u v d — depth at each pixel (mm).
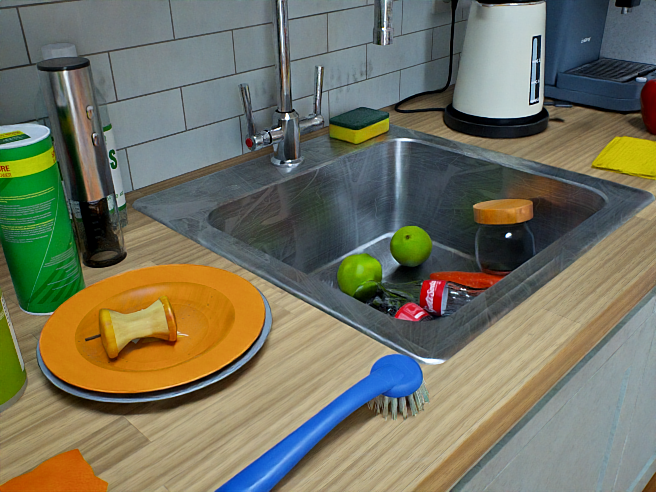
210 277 663
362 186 1085
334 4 1091
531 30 1045
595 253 746
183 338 591
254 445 494
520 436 713
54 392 552
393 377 504
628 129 1128
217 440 499
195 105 958
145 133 914
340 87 1166
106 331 543
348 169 1049
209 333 598
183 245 782
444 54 1358
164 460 483
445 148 1062
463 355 585
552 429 790
